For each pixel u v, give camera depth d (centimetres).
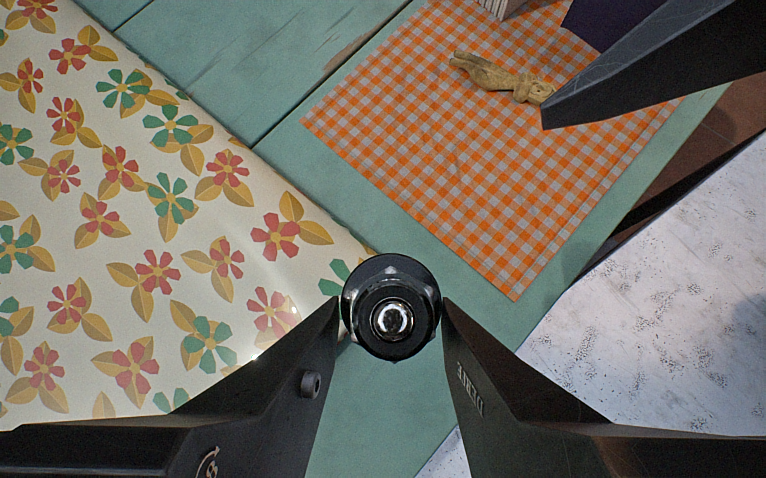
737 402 38.5
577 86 9.2
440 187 38.1
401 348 7.6
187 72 43.1
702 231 43.3
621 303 41.5
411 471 31.6
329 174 39.0
